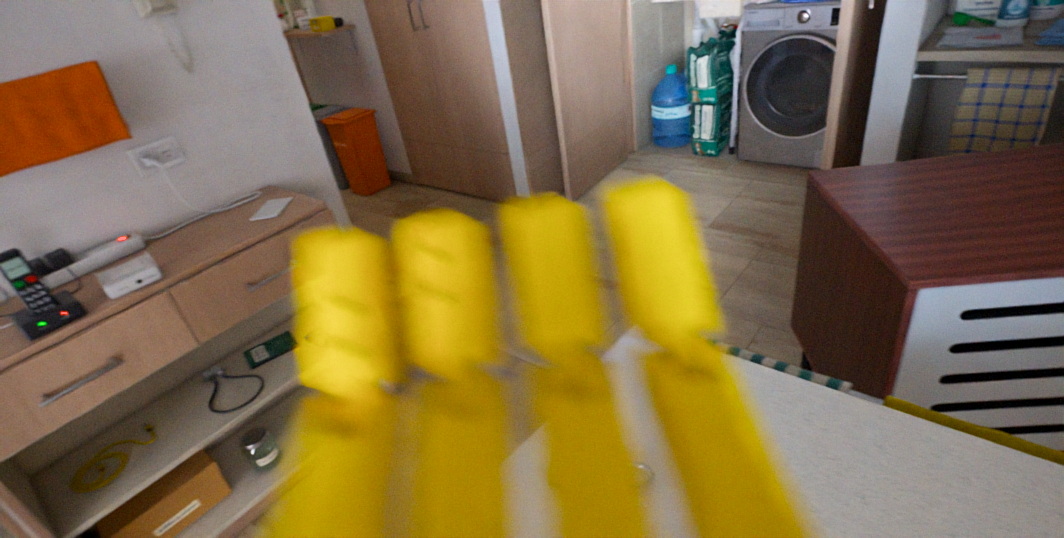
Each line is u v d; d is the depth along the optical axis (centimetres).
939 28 188.8
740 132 320.7
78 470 143.6
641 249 10.3
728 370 9.4
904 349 97.4
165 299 128.2
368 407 9.9
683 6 371.6
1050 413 103.1
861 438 70.0
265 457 165.8
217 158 162.2
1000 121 166.8
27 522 119.3
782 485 7.8
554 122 310.7
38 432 115.5
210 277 134.7
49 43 128.8
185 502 153.7
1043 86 157.9
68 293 121.6
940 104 216.1
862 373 110.1
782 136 302.0
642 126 366.8
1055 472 62.5
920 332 95.3
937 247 96.3
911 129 204.2
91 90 130.0
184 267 133.2
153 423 154.8
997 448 66.1
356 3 325.4
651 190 10.5
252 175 171.0
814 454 69.1
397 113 352.6
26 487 134.3
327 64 375.0
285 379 162.4
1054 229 95.6
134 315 124.1
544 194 319.0
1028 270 87.6
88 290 130.5
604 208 305.4
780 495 7.7
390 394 10.1
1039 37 163.9
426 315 10.1
